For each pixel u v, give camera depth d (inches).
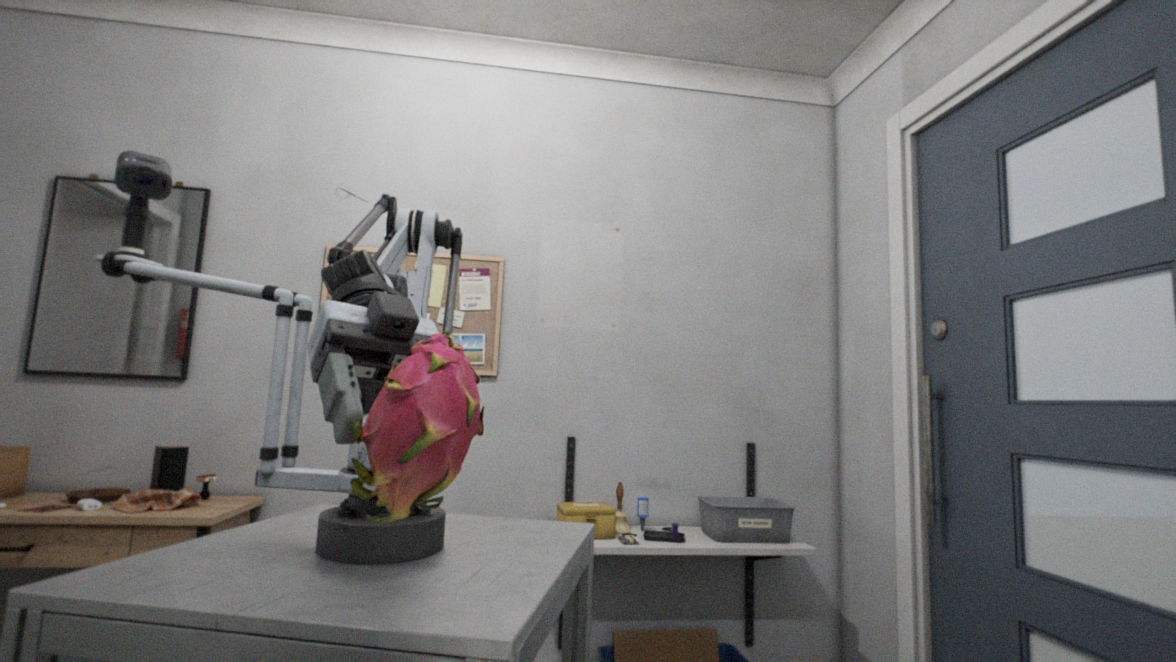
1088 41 51.67
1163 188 45.54
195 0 76.68
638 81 87.10
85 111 75.72
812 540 82.96
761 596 80.97
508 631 19.71
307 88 80.21
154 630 20.72
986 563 59.23
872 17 75.02
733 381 84.06
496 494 77.47
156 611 20.72
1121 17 48.90
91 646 20.99
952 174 67.07
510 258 81.49
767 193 88.35
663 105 87.59
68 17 76.79
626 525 75.39
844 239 86.98
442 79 83.12
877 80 81.09
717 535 71.86
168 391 73.23
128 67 77.14
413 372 14.85
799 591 81.82
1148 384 45.79
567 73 85.63
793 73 88.08
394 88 81.97
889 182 75.99
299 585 23.50
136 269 32.91
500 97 84.05
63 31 76.50
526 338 80.49
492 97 83.88
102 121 75.88
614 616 77.81
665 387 82.51
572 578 30.43
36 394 71.08
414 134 81.60
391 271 29.98
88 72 76.34
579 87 85.99
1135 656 44.96
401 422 14.18
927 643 66.04
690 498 81.15
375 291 19.65
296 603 21.49
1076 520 50.89
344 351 17.95
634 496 80.07
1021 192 58.46
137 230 34.12
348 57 81.54
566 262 82.58
